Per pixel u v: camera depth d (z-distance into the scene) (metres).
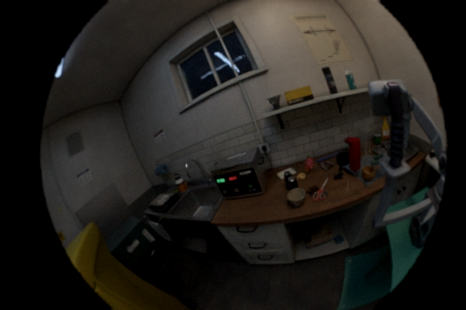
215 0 0.520
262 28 0.686
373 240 0.549
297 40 0.669
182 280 0.884
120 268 0.280
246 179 0.803
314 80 0.776
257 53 0.788
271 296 0.587
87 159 0.738
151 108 1.220
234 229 0.732
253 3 0.560
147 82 1.100
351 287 0.283
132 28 0.368
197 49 0.955
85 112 0.682
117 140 1.296
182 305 0.419
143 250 0.832
